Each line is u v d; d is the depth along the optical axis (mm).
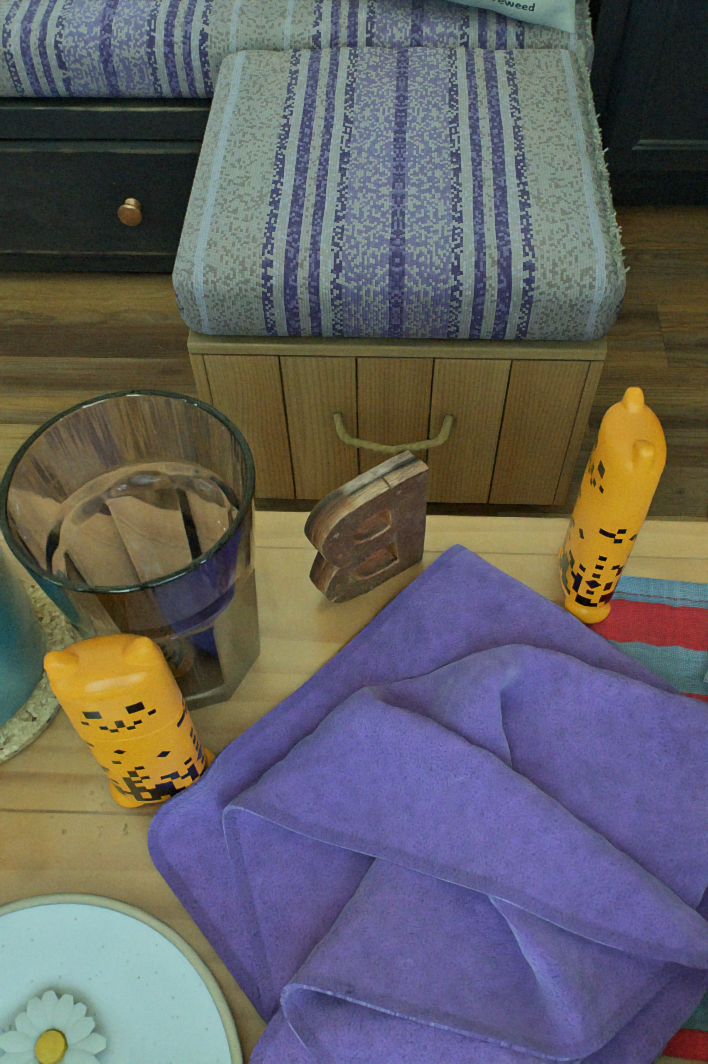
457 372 1086
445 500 1294
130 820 371
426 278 980
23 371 1550
